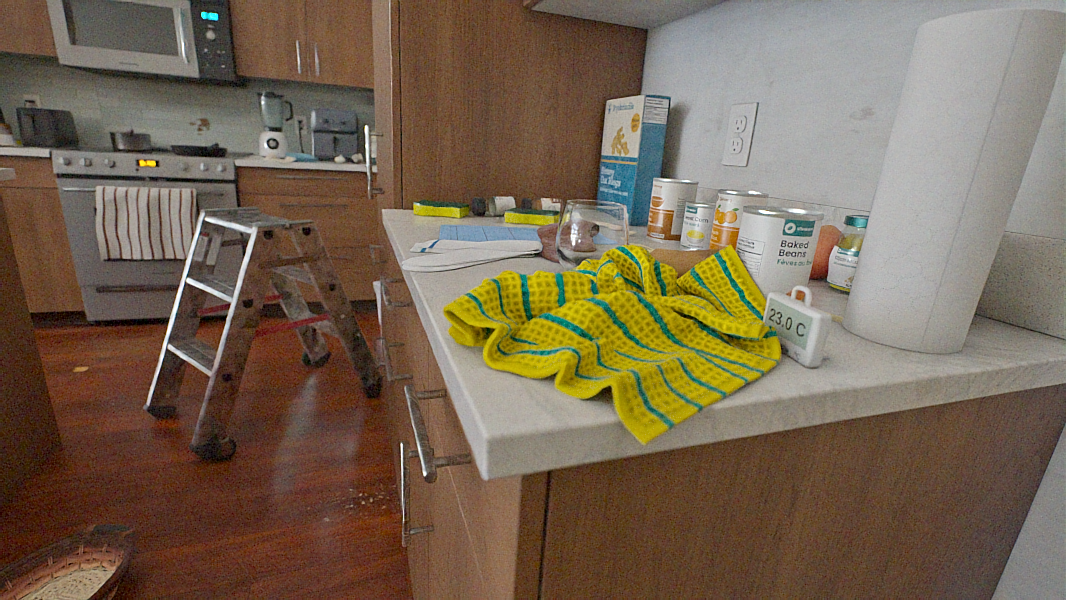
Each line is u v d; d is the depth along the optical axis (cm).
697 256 68.7
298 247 177.9
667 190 93.4
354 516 147.7
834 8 77.1
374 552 135.3
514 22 113.3
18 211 242.9
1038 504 56.3
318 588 123.5
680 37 112.8
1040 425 51.8
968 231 42.3
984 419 47.7
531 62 117.2
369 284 310.0
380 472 167.9
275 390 216.5
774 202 87.5
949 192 42.1
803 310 40.7
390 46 106.6
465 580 50.2
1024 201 56.3
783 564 43.5
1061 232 53.5
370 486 160.8
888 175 46.1
